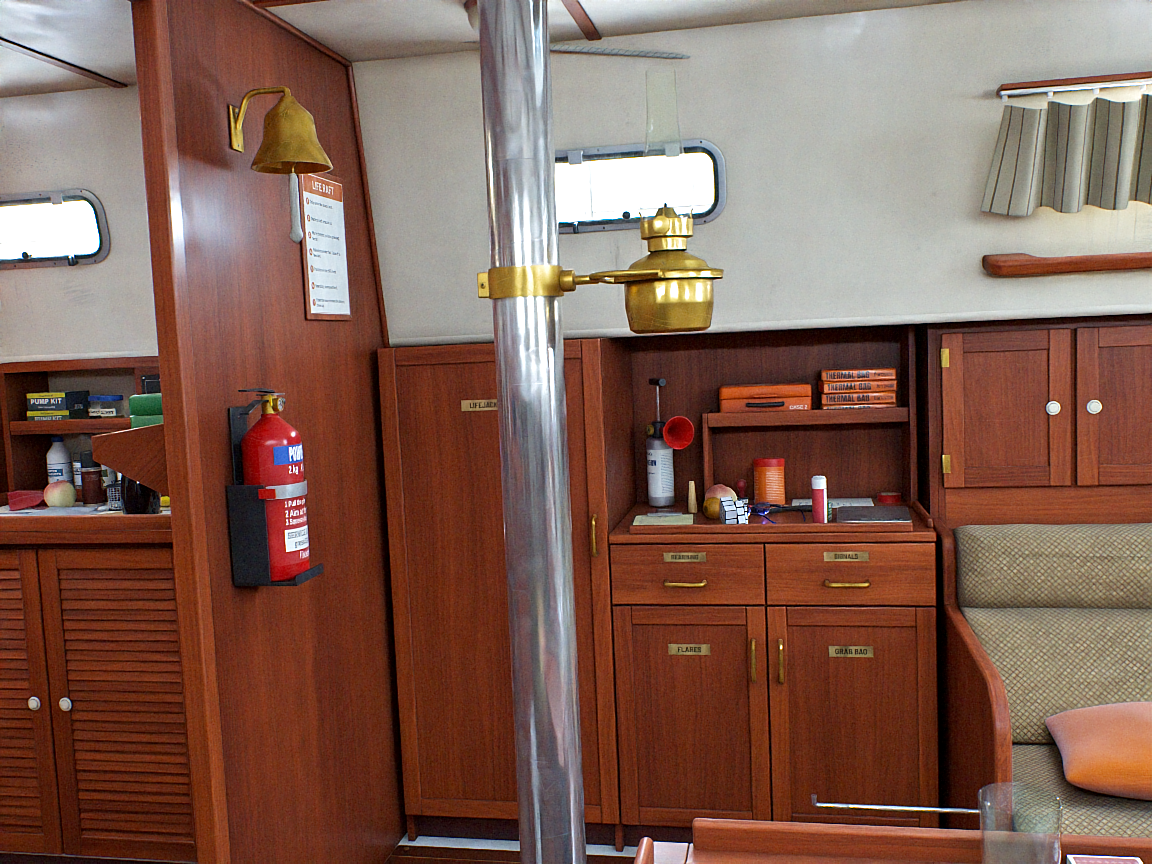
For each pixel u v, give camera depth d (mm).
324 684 2333
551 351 1146
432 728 2694
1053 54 2277
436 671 2677
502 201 1128
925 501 2741
